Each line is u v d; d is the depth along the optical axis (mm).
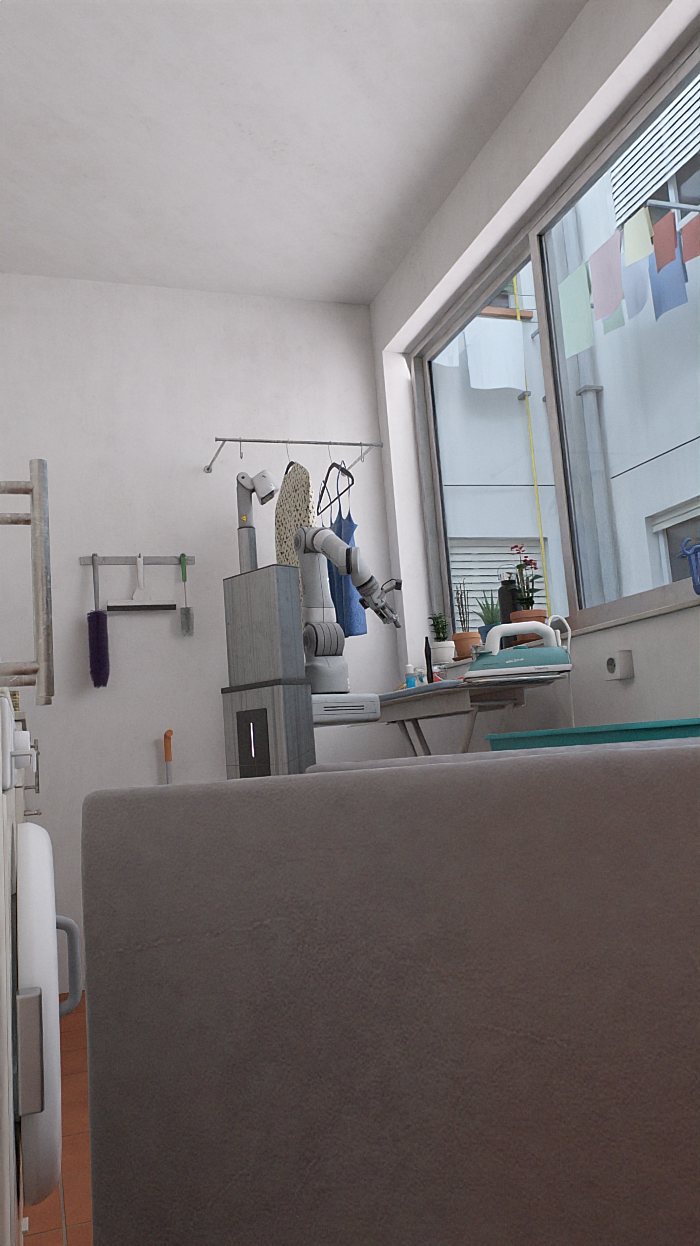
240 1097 743
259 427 3760
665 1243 657
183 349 3709
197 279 3684
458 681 2421
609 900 691
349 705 2558
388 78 2662
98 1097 779
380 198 3235
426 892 726
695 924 674
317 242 3482
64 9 2340
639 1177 665
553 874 704
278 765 2363
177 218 3263
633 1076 673
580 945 692
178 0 2338
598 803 703
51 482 3466
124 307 3659
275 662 2412
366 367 3955
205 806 784
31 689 3331
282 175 3066
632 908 687
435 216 3354
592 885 696
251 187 3118
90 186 3049
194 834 781
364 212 3312
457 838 725
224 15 2395
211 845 776
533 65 2656
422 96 2746
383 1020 721
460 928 716
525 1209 682
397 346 3841
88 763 3354
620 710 2381
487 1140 693
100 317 3622
